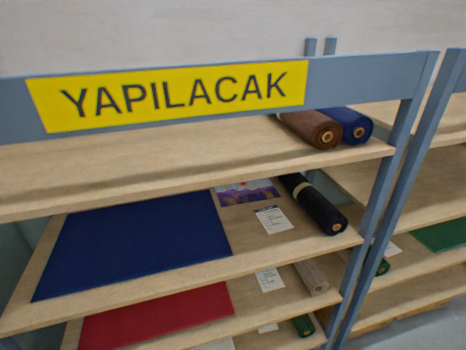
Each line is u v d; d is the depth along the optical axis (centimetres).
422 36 118.7
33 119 42.4
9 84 39.1
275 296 109.3
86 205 53.0
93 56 86.7
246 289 112.5
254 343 125.7
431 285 150.9
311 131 67.0
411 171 77.7
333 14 102.2
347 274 102.0
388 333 167.0
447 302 178.9
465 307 180.9
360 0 102.4
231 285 114.4
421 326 170.3
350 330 128.1
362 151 69.2
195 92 47.6
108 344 93.2
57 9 78.0
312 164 64.8
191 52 94.7
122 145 75.7
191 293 110.7
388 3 106.3
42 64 83.8
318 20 101.8
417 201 106.7
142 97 45.4
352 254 96.9
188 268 80.1
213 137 79.4
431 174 124.8
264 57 103.2
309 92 54.4
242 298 108.9
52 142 78.9
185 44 92.8
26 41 79.7
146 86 44.7
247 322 100.0
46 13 77.7
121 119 46.3
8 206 51.1
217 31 93.6
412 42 118.8
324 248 86.0
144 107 46.4
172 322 99.9
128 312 103.6
